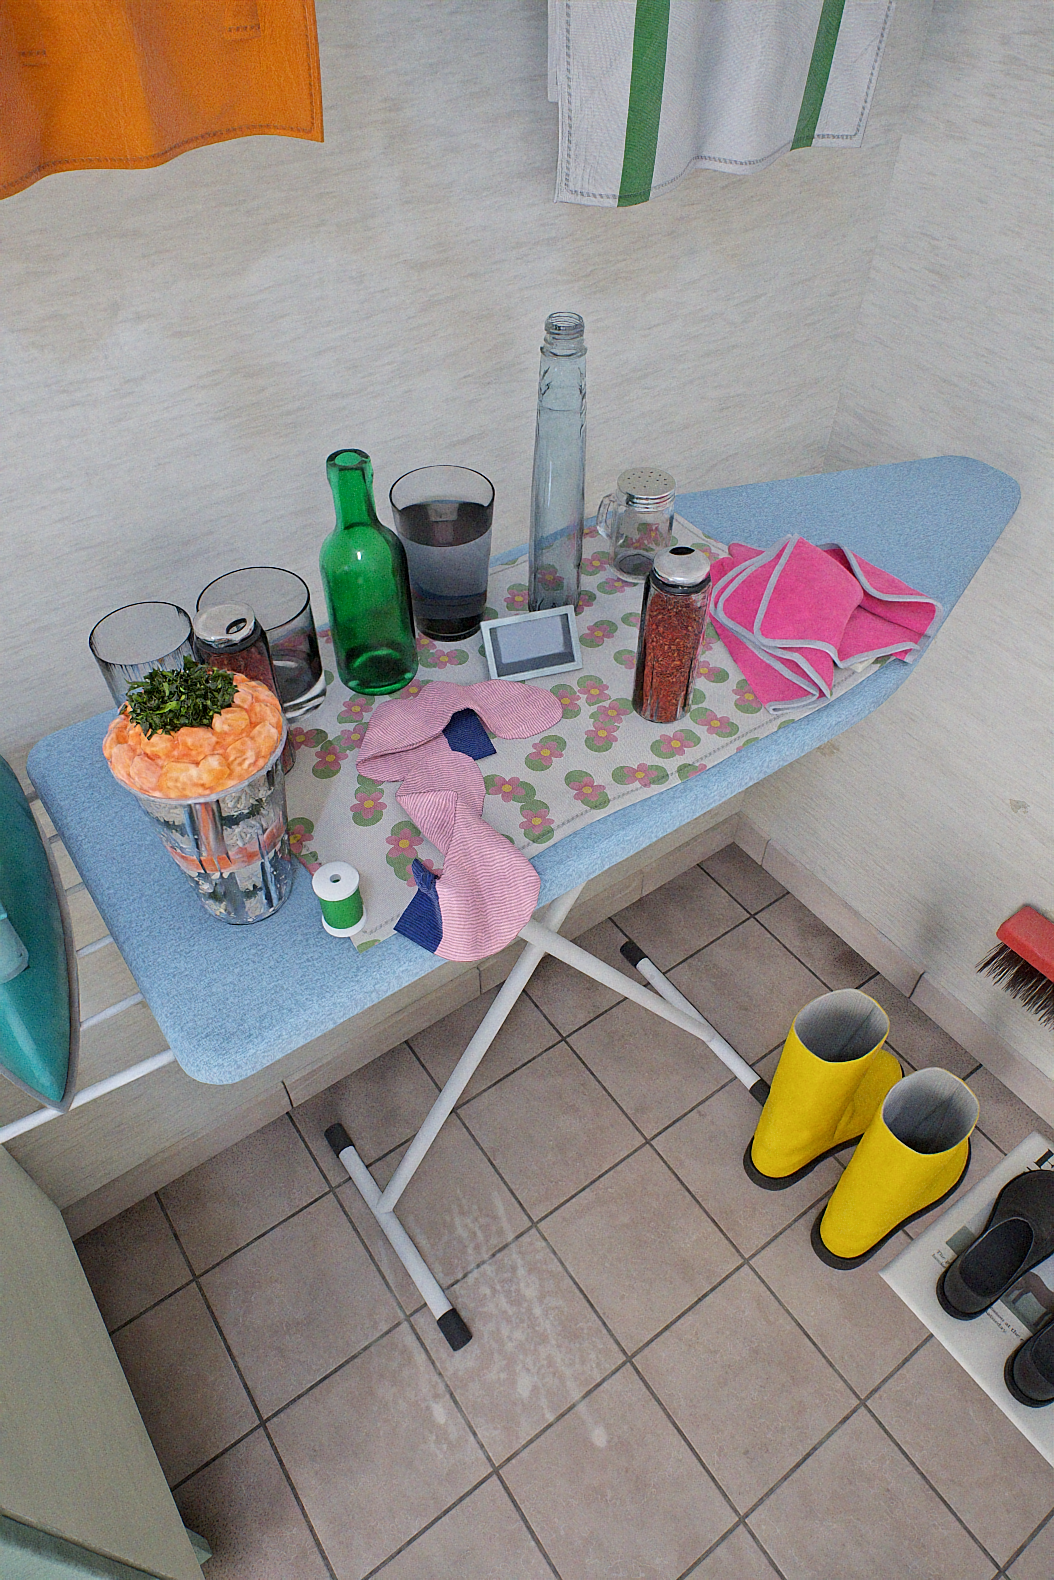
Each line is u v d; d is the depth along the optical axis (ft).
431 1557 3.647
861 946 5.364
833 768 4.993
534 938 3.222
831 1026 4.104
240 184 2.254
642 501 2.716
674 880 5.752
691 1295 4.250
